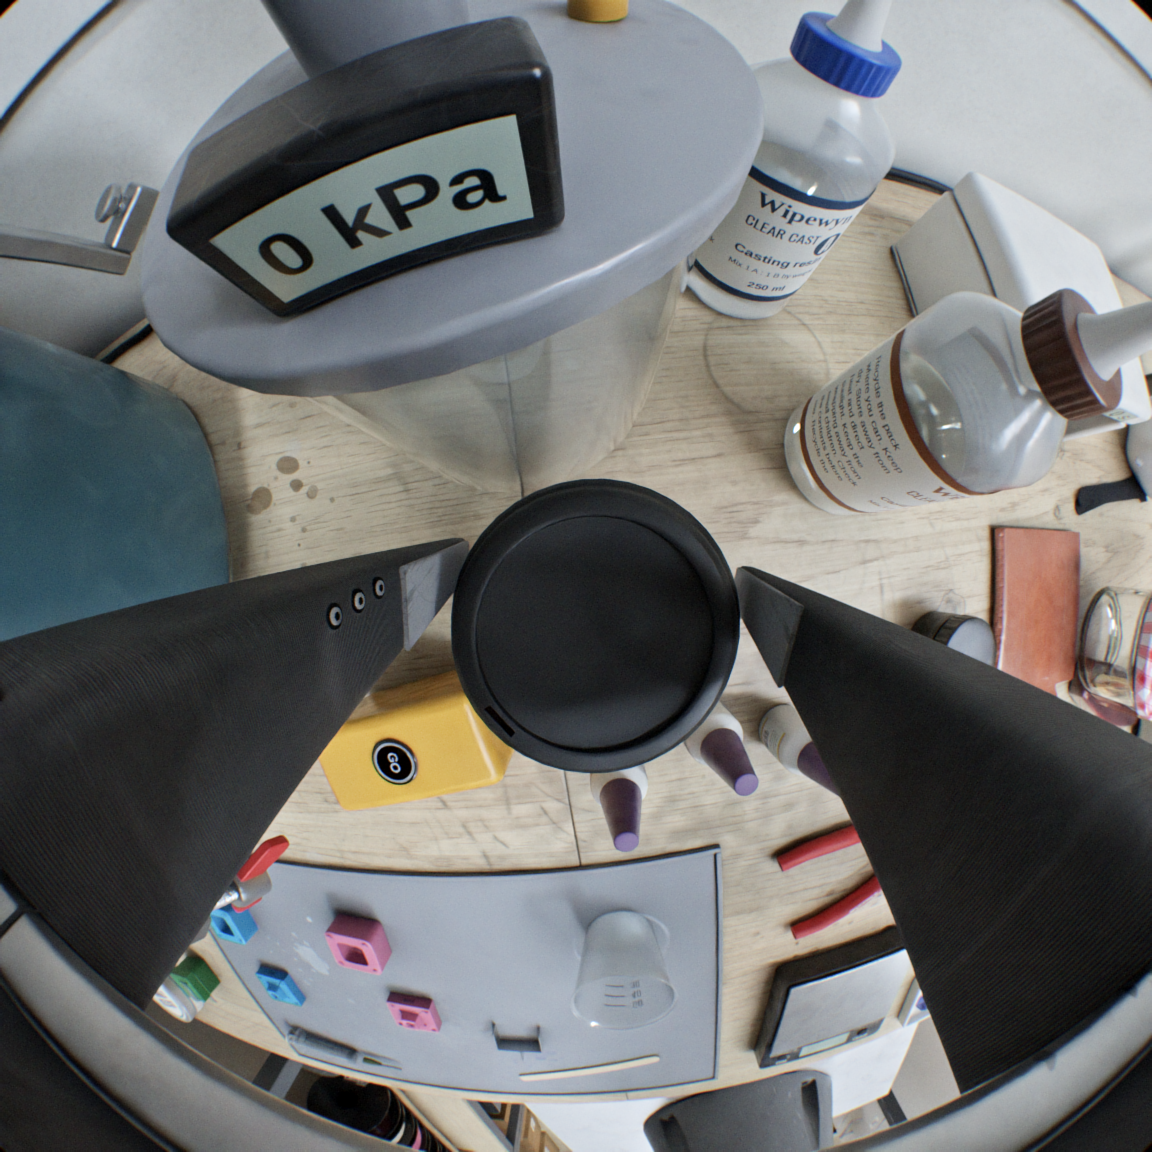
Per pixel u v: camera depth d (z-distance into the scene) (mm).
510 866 201
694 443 189
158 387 156
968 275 128
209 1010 229
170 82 56
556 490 94
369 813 203
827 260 180
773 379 186
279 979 204
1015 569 175
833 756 53
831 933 198
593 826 199
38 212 65
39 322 133
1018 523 182
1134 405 96
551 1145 986
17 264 80
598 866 198
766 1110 218
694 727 86
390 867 204
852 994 177
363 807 143
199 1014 232
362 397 193
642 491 93
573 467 191
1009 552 175
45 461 75
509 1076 212
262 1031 226
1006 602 177
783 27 85
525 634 88
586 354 188
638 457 190
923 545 186
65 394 85
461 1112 565
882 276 179
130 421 120
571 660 88
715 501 190
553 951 202
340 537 196
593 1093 209
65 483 84
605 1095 213
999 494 182
